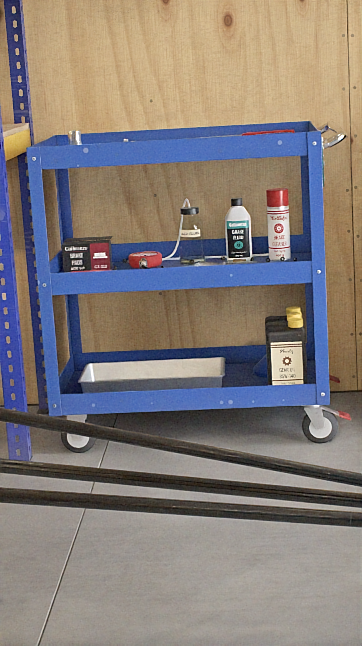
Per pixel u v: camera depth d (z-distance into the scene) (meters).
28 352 3.873
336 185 3.708
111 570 2.629
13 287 3.264
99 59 3.662
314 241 3.216
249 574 2.568
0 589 2.568
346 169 3.696
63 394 3.347
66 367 3.666
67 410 3.356
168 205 3.747
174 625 2.360
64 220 3.720
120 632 2.344
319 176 3.178
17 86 3.650
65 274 3.272
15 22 3.651
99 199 3.754
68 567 2.658
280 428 3.537
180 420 3.672
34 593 2.539
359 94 3.646
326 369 3.290
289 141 3.165
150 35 3.639
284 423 3.582
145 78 3.667
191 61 3.650
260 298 3.796
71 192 3.754
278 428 3.538
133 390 3.417
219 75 3.654
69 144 3.461
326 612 2.376
